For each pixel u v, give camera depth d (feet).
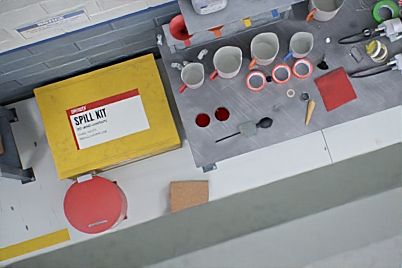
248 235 6.371
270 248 6.359
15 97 16.734
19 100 17.120
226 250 6.357
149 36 15.183
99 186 15.630
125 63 16.085
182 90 14.089
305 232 6.375
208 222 6.601
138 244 6.578
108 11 12.817
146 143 15.893
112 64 16.503
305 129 14.173
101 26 13.531
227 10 12.346
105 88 16.023
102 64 16.233
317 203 6.558
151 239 6.587
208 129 14.169
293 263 6.346
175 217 6.671
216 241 6.493
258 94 14.246
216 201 6.702
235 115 14.200
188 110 14.209
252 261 6.347
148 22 14.192
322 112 14.210
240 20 13.521
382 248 6.516
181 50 14.289
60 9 11.977
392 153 6.722
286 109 14.215
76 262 6.566
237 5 12.356
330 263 6.495
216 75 14.106
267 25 14.396
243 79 14.277
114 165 16.537
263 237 6.370
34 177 16.986
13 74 14.848
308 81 14.276
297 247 6.361
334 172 6.698
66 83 16.033
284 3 12.361
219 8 12.209
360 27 14.395
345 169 6.700
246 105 14.222
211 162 14.100
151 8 13.391
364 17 14.417
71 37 13.625
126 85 16.031
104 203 15.577
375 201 6.406
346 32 14.384
